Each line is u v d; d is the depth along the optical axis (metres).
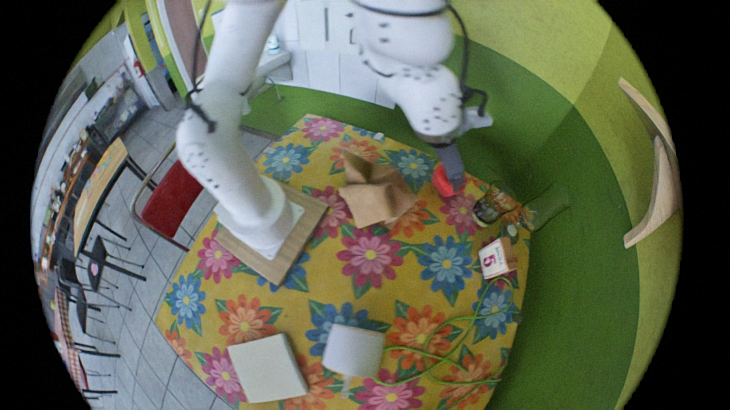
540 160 0.581
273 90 1.064
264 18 0.136
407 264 0.390
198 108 0.143
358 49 0.558
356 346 0.246
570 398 0.096
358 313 0.346
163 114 2.067
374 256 0.396
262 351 0.281
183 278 0.346
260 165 0.493
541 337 0.293
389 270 0.384
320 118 0.585
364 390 0.279
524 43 0.310
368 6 0.096
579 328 0.189
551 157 0.501
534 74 0.380
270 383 0.254
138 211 1.224
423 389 0.277
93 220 0.427
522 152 0.674
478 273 0.383
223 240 0.378
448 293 0.364
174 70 1.106
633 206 0.111
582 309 0.206
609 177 0.198
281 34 0.668
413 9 0.089
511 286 0.363
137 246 1.069
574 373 0.132
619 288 0.116
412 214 0.441
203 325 0.307
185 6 0.442
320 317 0.340
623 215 0.144
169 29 0.626
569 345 0.192
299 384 0.259
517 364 0.316
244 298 0.344
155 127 1.897
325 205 0.423
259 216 0.312
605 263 0.180
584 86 0.248
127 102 1.613
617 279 0.130
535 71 0.368
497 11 0.268
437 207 0.452
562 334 0.231
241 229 0.312
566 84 0.309
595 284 0.194
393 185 0.401
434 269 0.387
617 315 0.096
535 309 0.370
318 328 0.330
